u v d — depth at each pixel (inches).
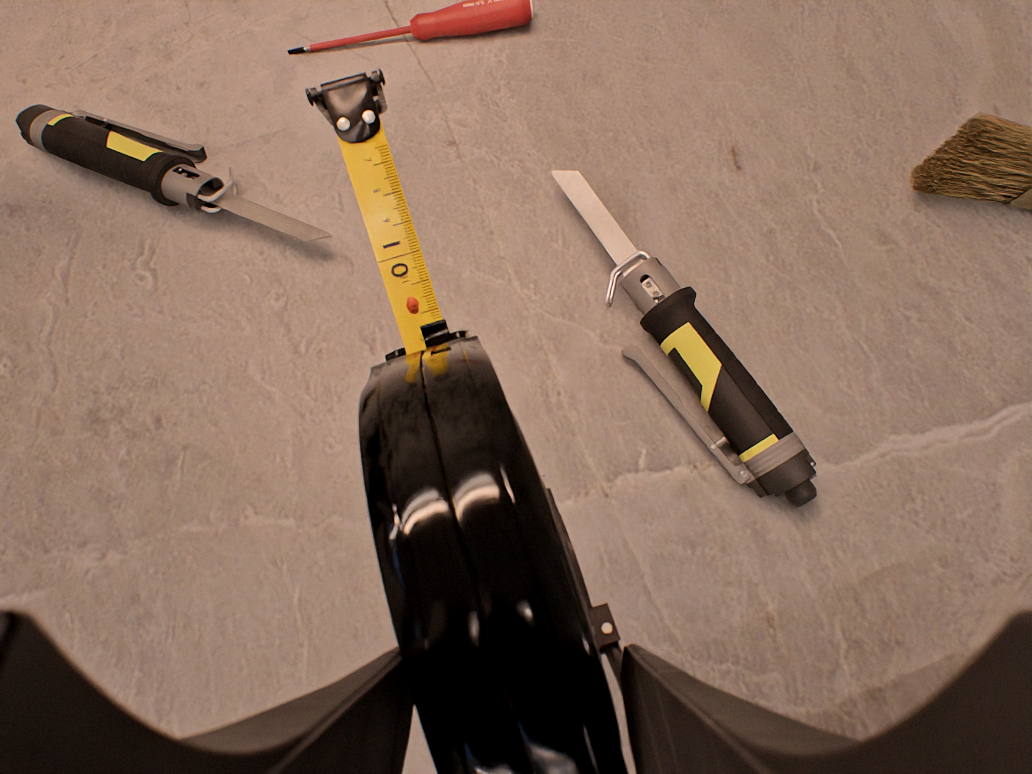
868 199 15.90
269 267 16.01
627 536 13.68
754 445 13.25
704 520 13.71
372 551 13.80
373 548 13.82
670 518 13.76
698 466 14.07
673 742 3.87
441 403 5.31
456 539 4.56
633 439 14.31
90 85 18.01
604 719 4.47
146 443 14.74
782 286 15.29
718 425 13.80
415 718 12.78
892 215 15.74
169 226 16.49
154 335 15.57
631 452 14.22
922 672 12.65
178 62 18.13
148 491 14.40
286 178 16.79
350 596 13.54
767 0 17.94
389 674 4.47
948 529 13.45
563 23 17.99
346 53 17.98
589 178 16.41
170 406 15.00
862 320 14.94
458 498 4.69
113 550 14.03
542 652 4.36
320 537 13.94
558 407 14.60
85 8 18.91
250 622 13.46
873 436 14.11
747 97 16.97
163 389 15.13
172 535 14.08
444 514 4.64
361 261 15.95
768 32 17.60
